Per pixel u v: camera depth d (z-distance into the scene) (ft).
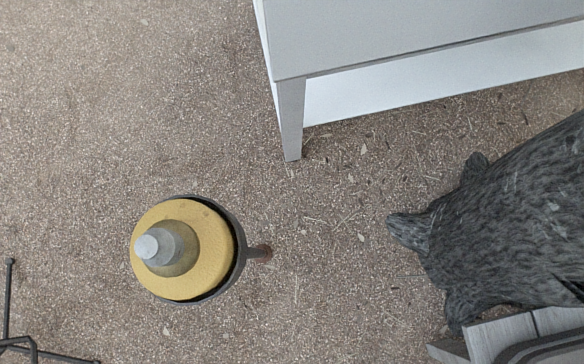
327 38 2.388
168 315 5.434
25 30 5.921
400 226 5.403
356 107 4.934
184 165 5.664
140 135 5.721
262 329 5.399
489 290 4.248
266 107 5.746
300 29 2.229
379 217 5.550
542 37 5.007
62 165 5.685
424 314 5.396
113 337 5.410
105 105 5.777
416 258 5.481
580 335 3.669
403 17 2.340
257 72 5.806
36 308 5.466
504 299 4.163
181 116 5.745
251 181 5.628
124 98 5.785
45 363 5.383
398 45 2.676
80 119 5.758
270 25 2.129
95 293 5.479
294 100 3.424
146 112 5.758
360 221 5.547
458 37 2.752
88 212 5.605
